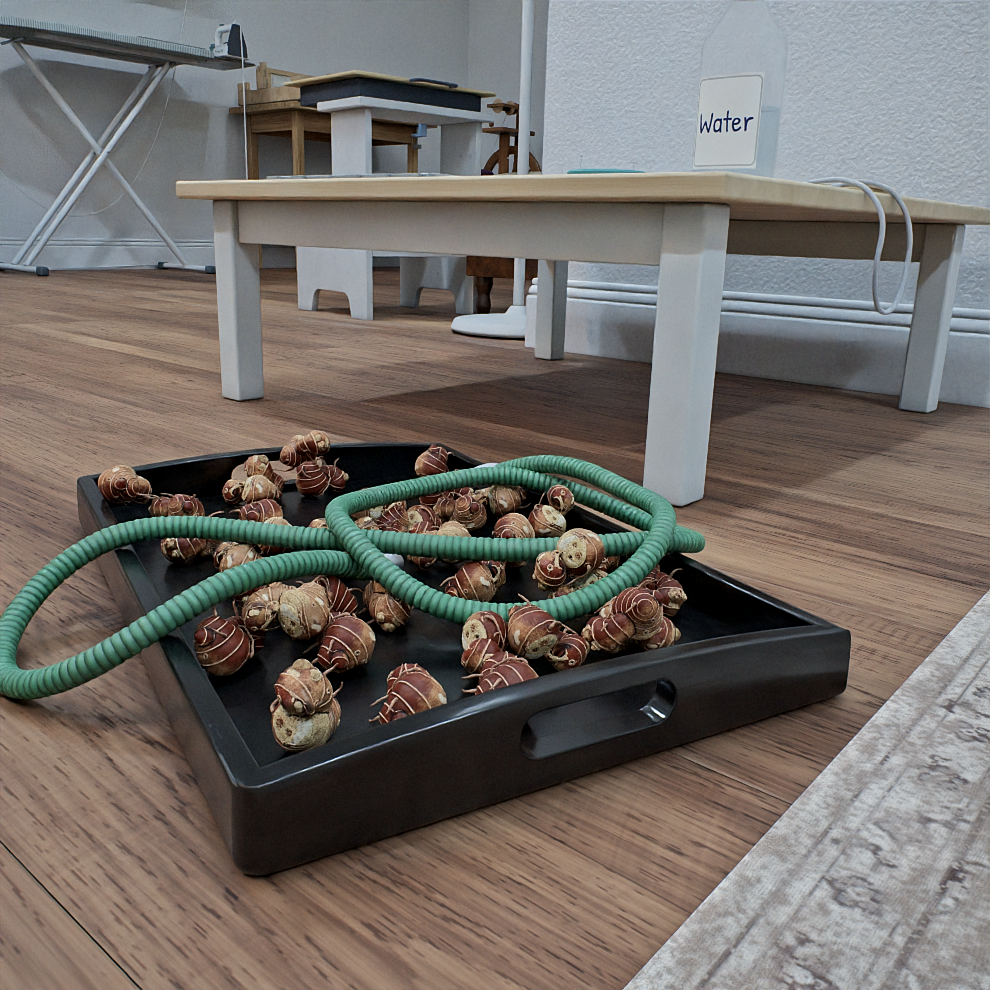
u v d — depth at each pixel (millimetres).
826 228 1301
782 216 1095
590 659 466
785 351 1488
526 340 1834
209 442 959
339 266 2305
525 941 298
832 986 277
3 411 1079
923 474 918
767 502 804
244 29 4403
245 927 301
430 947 295
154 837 343
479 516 645
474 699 359
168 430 1008
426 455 721
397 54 5109
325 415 1113
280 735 368
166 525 535
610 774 392
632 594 448
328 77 2149
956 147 1287
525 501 687
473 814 362
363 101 2092
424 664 455
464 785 355
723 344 1557
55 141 3870
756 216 1136
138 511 680
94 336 1786
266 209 1085
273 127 4324
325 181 949
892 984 278
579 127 1680
